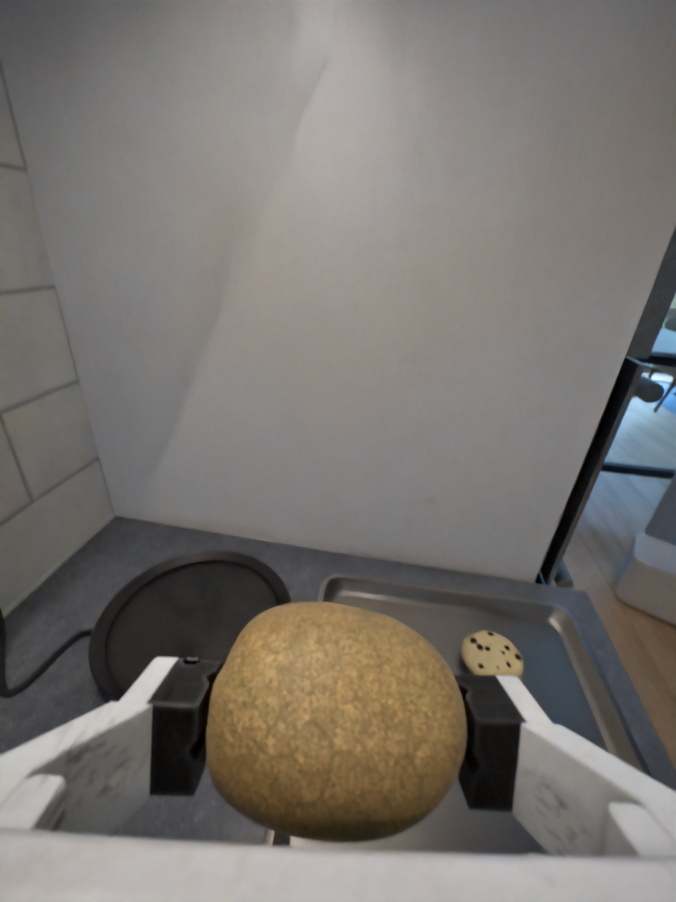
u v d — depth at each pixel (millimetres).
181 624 366
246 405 418
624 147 274
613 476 2570
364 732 58
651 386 397
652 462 2790
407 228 319
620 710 317
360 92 284
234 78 292
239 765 59
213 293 369
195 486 481
